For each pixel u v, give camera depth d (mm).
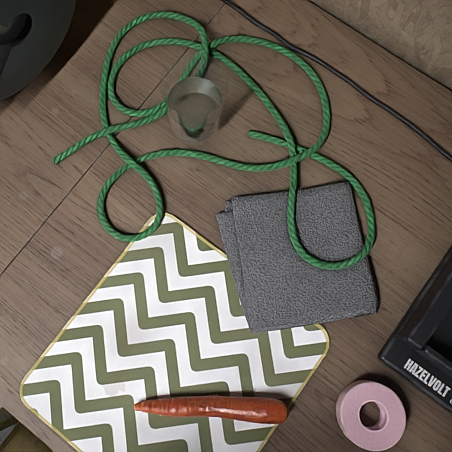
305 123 697
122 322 644
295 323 624
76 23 736
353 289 636
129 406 623
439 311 593
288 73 713
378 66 712
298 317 627
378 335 637
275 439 615
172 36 728
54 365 635
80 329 643
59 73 721
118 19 736
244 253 647
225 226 659
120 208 678
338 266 635
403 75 708
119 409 623
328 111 691
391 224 665
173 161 690
